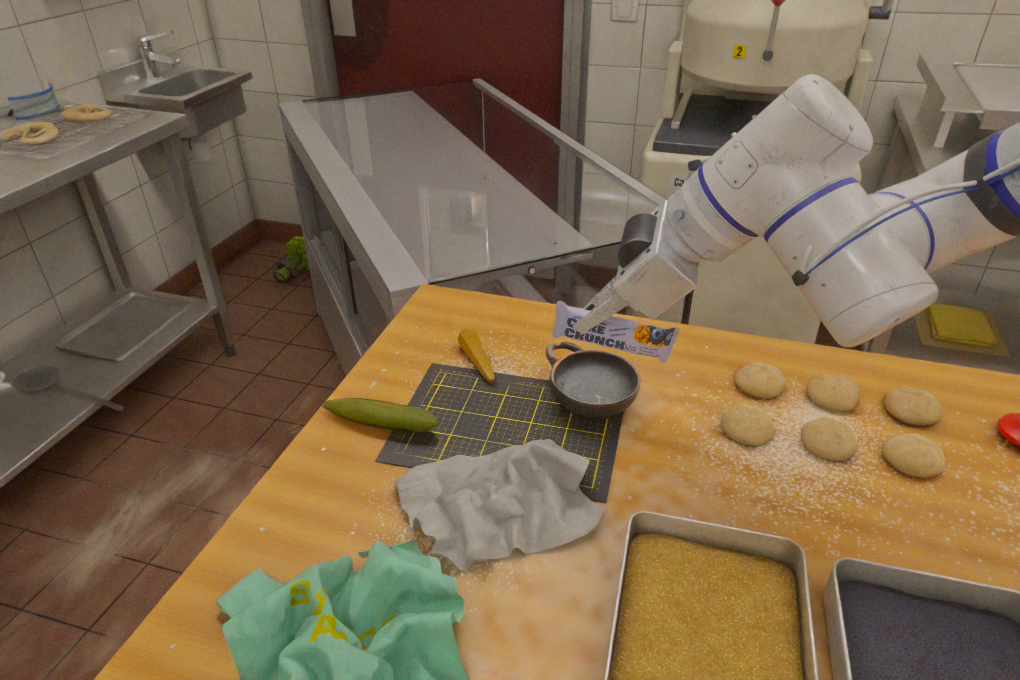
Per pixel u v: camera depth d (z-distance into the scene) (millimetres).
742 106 2302
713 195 762
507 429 987
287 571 804
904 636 702
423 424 956
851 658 686
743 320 2248
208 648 729
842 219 690
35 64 2296
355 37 2797
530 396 1046
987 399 1034
